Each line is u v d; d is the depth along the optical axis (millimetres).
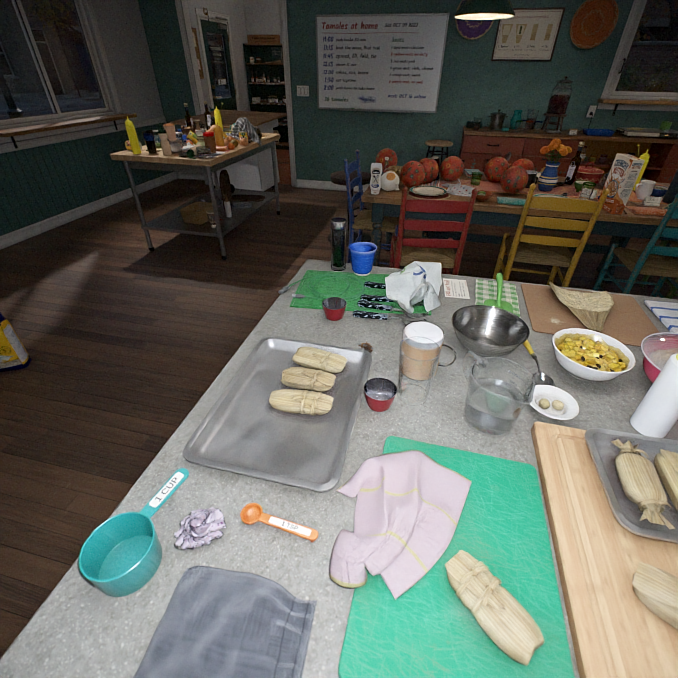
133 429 1867
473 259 3567
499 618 410
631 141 4027
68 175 4204
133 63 4853
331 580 476
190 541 500
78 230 4075
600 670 392
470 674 394
